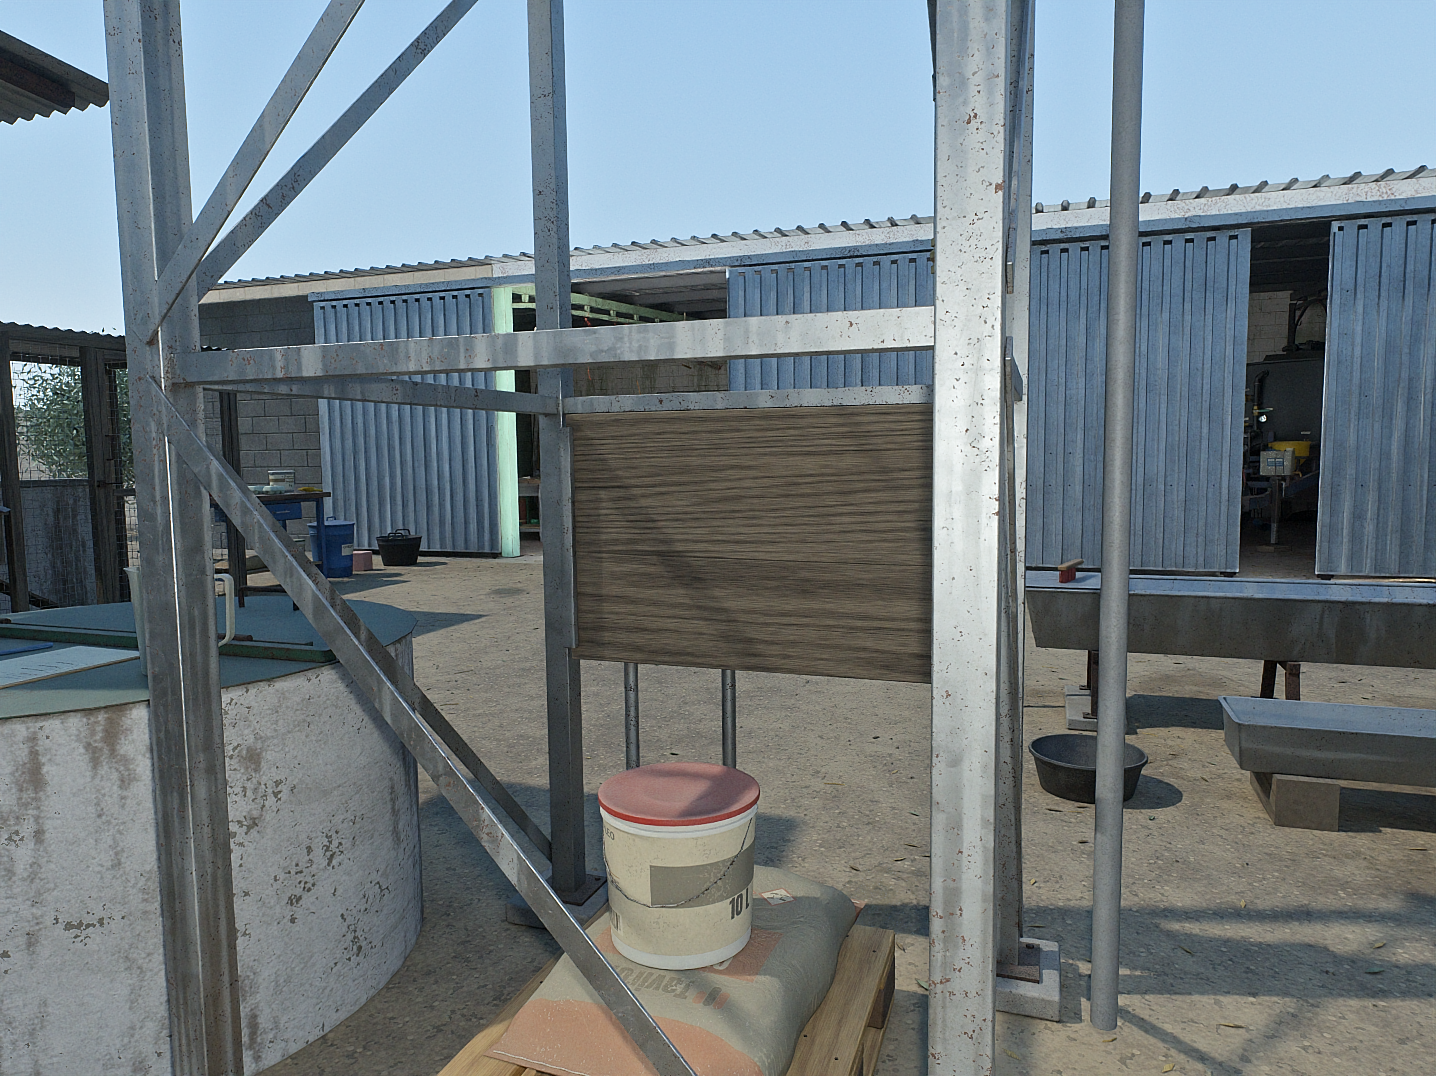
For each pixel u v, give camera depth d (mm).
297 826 1690
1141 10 1215
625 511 2055
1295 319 14288
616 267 9180
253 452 11145
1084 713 3639
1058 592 3609
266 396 11005
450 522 10075
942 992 887
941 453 844
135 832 1494
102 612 2353
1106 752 1304
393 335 10112
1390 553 7299
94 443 5394
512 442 10022
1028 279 1739
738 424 1951
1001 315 817
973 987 877
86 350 5340
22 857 1422
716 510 1984
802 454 1910
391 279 10278
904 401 1845
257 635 2020
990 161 808
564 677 2146
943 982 886
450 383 9951
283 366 1100
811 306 8579
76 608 2423
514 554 10100
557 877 2199
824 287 8500
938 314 834
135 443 1174
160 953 1526
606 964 1001
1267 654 3435
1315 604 3335
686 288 12555
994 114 804
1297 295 13851
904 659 1876
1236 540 7660
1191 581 3870
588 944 1006
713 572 1998
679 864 1421
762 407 1944
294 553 1436
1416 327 7125
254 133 1061
